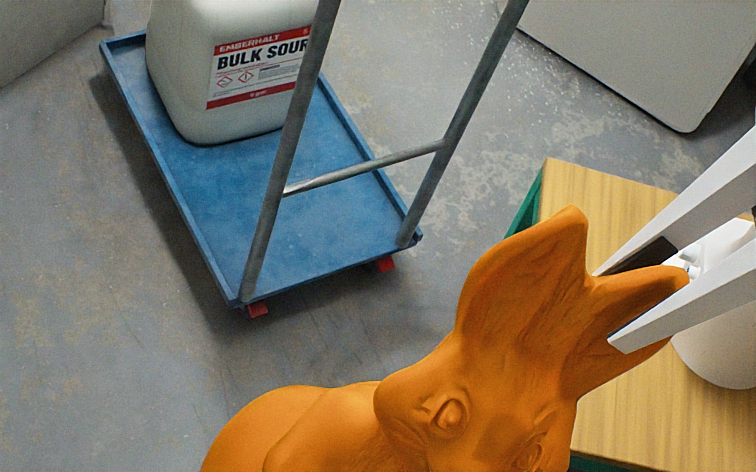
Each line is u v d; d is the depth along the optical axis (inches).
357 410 15.96
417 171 87.82
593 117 95.12
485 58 61.17
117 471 69.41
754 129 14.20
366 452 15.80
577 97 96.06
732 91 100.88
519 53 97.60
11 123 82.52
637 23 90.70
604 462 45.43
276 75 75.66
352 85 91.47
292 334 77.53
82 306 75.35
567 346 15.16
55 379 71.97
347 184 79.93
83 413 71.09
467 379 14.82
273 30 71.57
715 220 14.73
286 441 16.23
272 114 79.00
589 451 45.03
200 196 76.79
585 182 53.04
